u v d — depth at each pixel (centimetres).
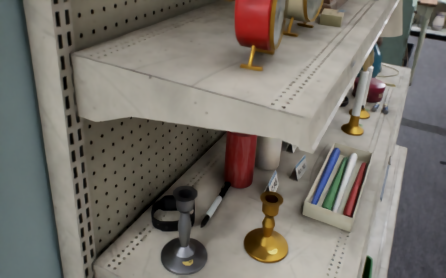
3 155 55.8
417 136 328.4
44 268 68.3
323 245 76.3
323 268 71.4
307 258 73.2
